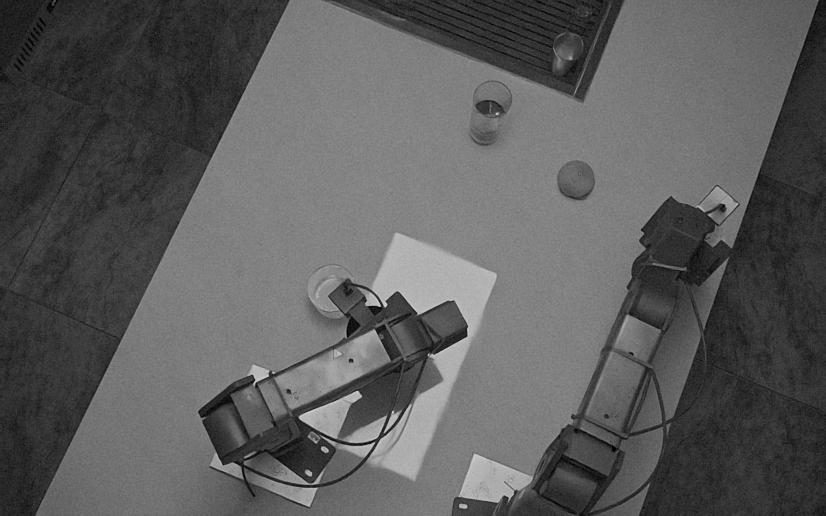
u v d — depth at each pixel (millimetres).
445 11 1822
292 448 1485
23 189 2732
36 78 2812
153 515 1556
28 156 2755
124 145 2764
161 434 1587
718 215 1295
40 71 2818
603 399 1160
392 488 1567
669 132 1714
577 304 1640
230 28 2851
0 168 2747
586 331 1629
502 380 1609
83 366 2613
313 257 1658
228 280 1649
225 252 1660
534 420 1594
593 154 1704
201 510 1559
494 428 1591
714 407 2592
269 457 1566
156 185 2736
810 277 2677
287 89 1732
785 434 2575
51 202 2723
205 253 1660
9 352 2622
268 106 1724
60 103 2794
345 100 1727
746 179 1694
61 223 2708
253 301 1640
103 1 2872
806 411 2590
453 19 1818
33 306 2652
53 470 2548
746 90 1734
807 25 1764
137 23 2855
